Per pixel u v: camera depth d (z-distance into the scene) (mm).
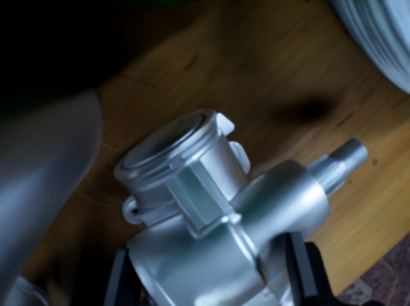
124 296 130
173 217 149
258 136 201
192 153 141
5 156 77
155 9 155
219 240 139
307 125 201
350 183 225
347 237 248
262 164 210
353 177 223
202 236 139
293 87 189
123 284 131
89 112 156
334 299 114
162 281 134
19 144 86
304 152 210
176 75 176
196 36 167
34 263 220
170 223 148
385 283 1371
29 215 93
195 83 180
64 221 208
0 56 99
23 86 96
